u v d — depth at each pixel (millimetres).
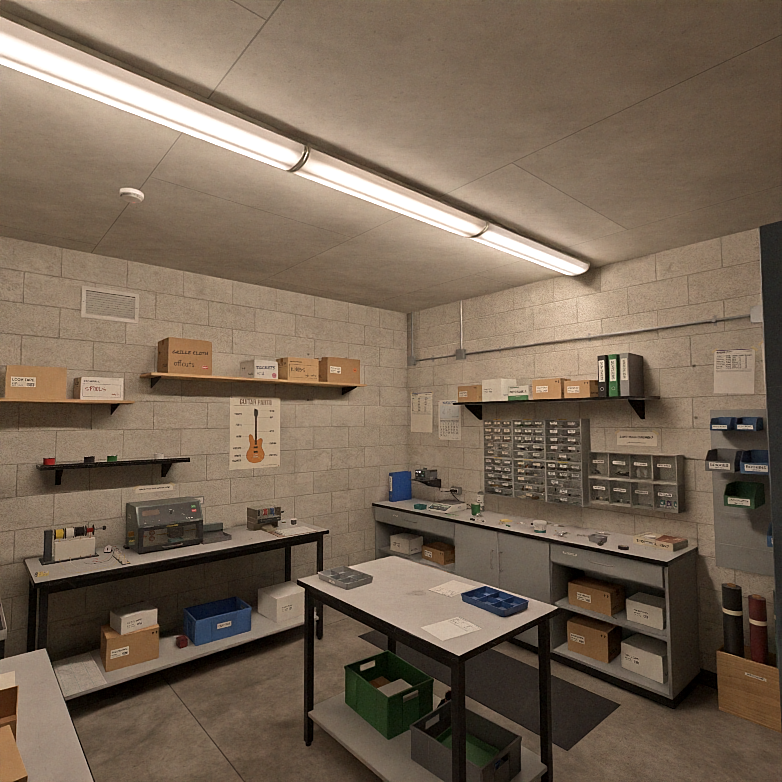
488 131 2003
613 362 3417
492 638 1929
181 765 2454
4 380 3099
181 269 3814
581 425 3713
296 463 4445
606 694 3067
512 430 4164
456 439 4827
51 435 3248
